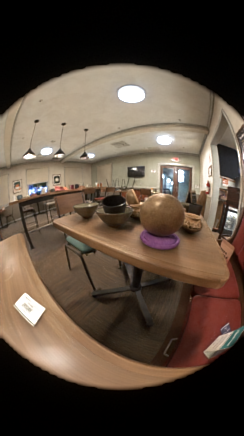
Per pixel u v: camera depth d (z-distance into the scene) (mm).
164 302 698
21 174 2732
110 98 740
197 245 251
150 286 895
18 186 2796
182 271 172
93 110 1073
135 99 712
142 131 1961
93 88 394
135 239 302
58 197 877
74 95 460
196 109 523
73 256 1341
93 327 496
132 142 3011
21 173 2712
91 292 779
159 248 243
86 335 70
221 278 123
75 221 461
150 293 815
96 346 56
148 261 212
